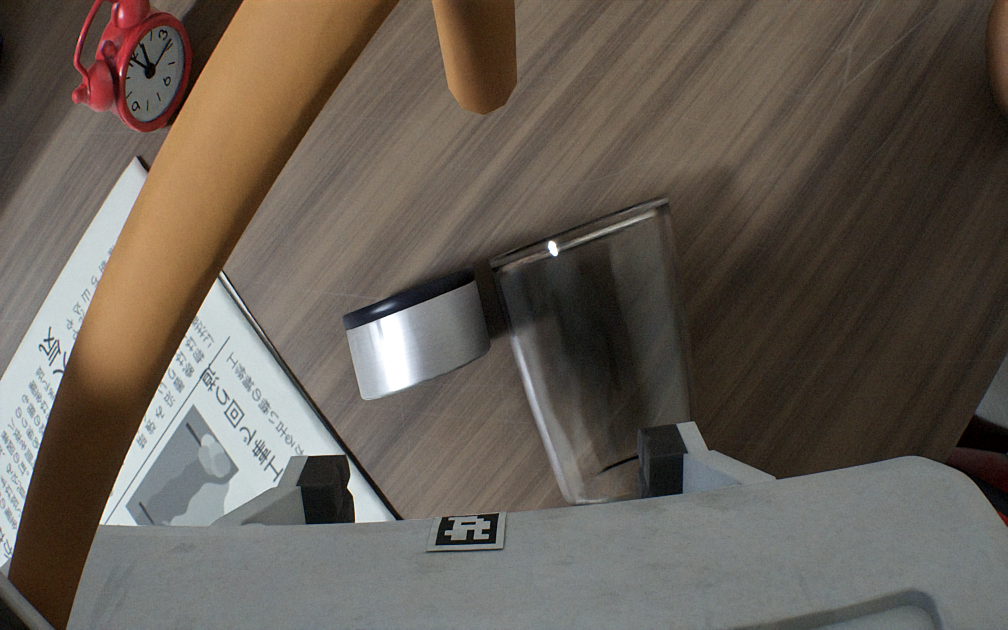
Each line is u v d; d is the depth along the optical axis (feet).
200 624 0.378
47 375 0.964
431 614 0.380
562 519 0.444
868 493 0.418
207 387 0.957
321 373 0.961
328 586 0.405
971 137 0.949
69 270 0.968
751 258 0.952
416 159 0.968
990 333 0.938
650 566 0.395
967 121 0.950
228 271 0.969
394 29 0.975
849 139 0.954
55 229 0.979
